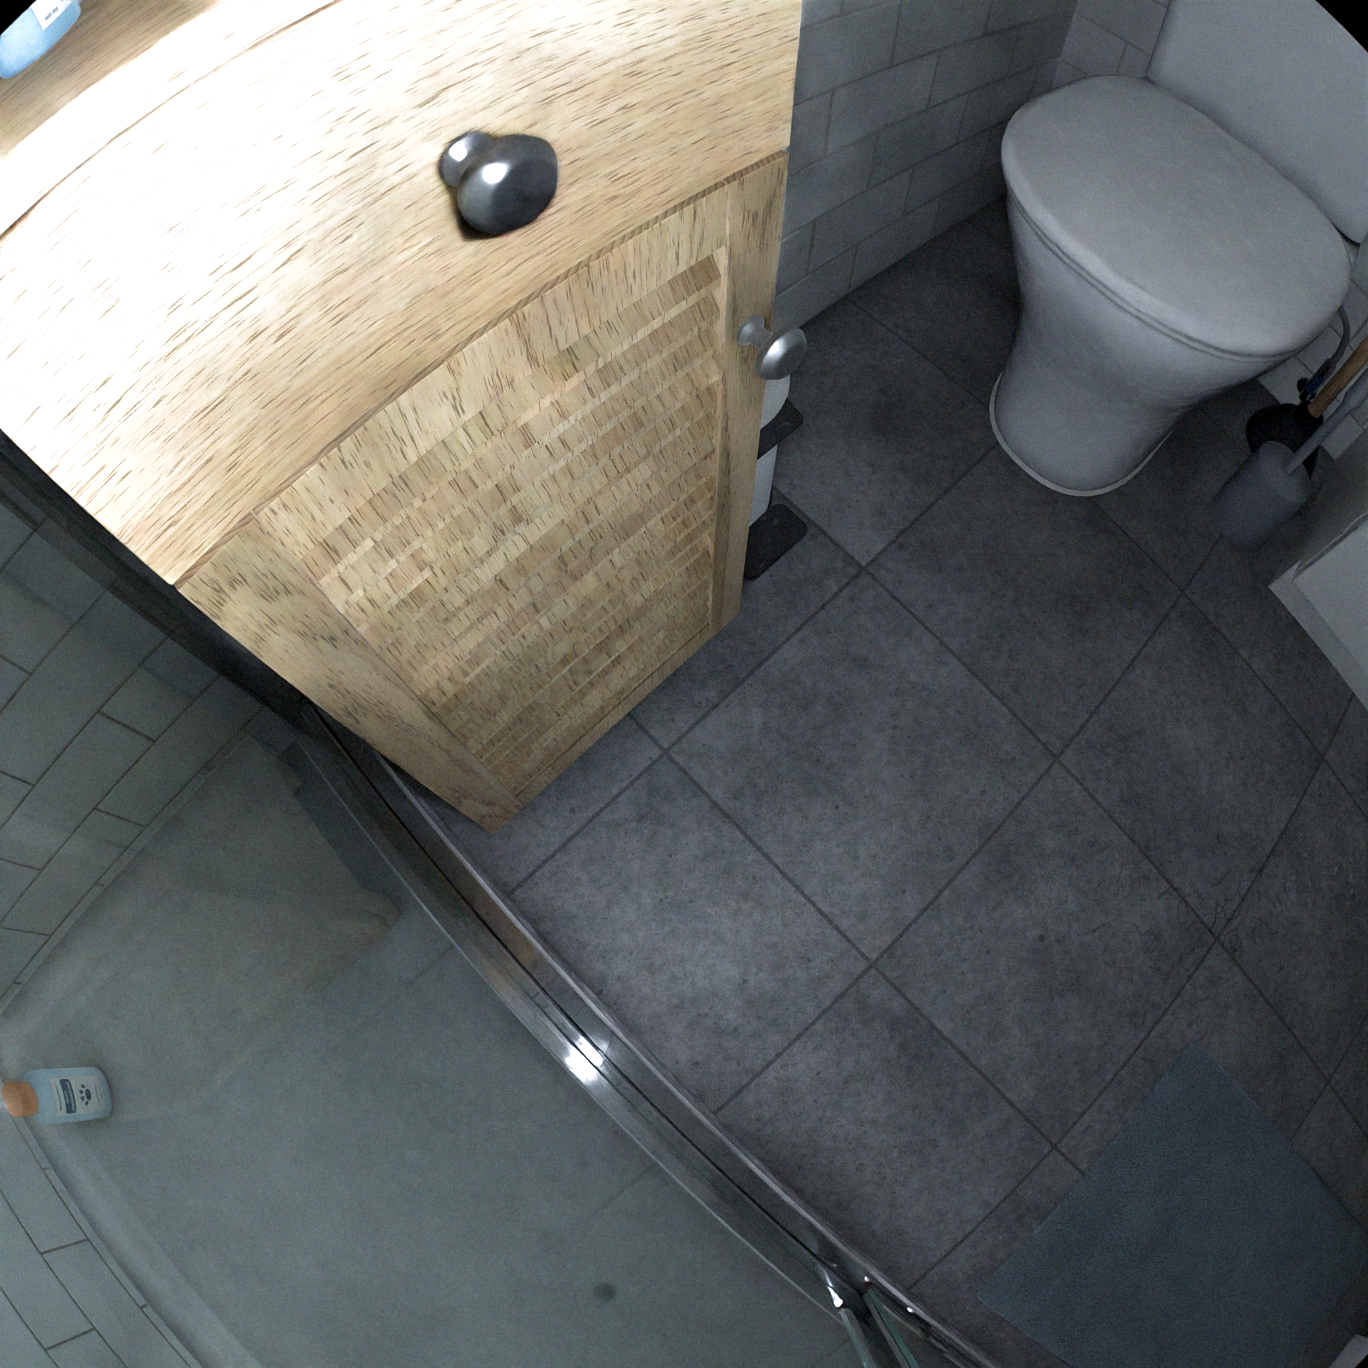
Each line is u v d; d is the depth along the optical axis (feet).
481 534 1.393
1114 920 2.765
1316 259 1.864
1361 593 2.491
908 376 3.440
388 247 0.764
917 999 2.717
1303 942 2.687
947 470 3.298
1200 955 2.706
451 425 1.082
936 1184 2.517
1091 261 1.817
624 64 0.755
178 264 0.584
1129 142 1.968
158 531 0.805
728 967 2.768
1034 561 3.176
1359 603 2.529
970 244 3.708
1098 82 2.109
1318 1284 2.153
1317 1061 2.529
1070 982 2.708
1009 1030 2.670
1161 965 2.705
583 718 2.479
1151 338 1.953
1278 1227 2.288
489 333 0.993
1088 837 2.858
